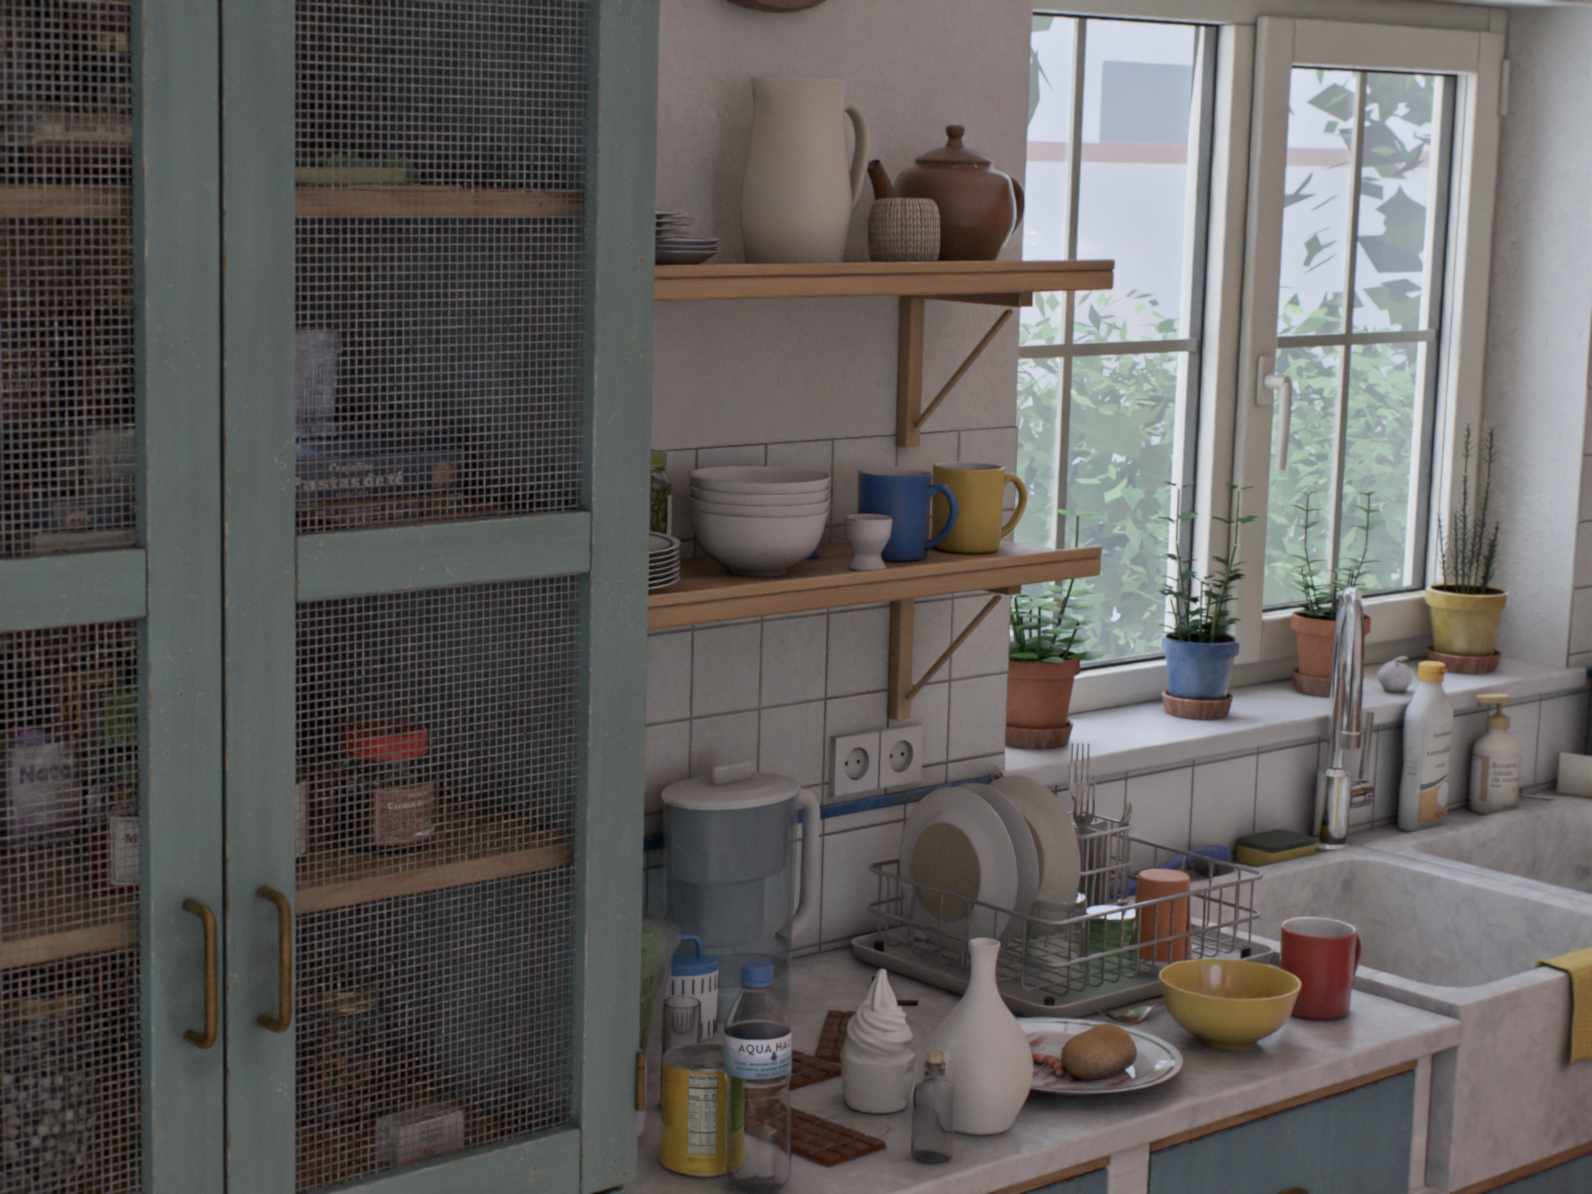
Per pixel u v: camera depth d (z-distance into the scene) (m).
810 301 3.219
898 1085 2.807
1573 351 4.263
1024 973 3.215
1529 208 4.299
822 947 3.362
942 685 3.438
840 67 3.201
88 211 2.051
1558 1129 3.336
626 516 2.348
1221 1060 3.007
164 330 2.047
